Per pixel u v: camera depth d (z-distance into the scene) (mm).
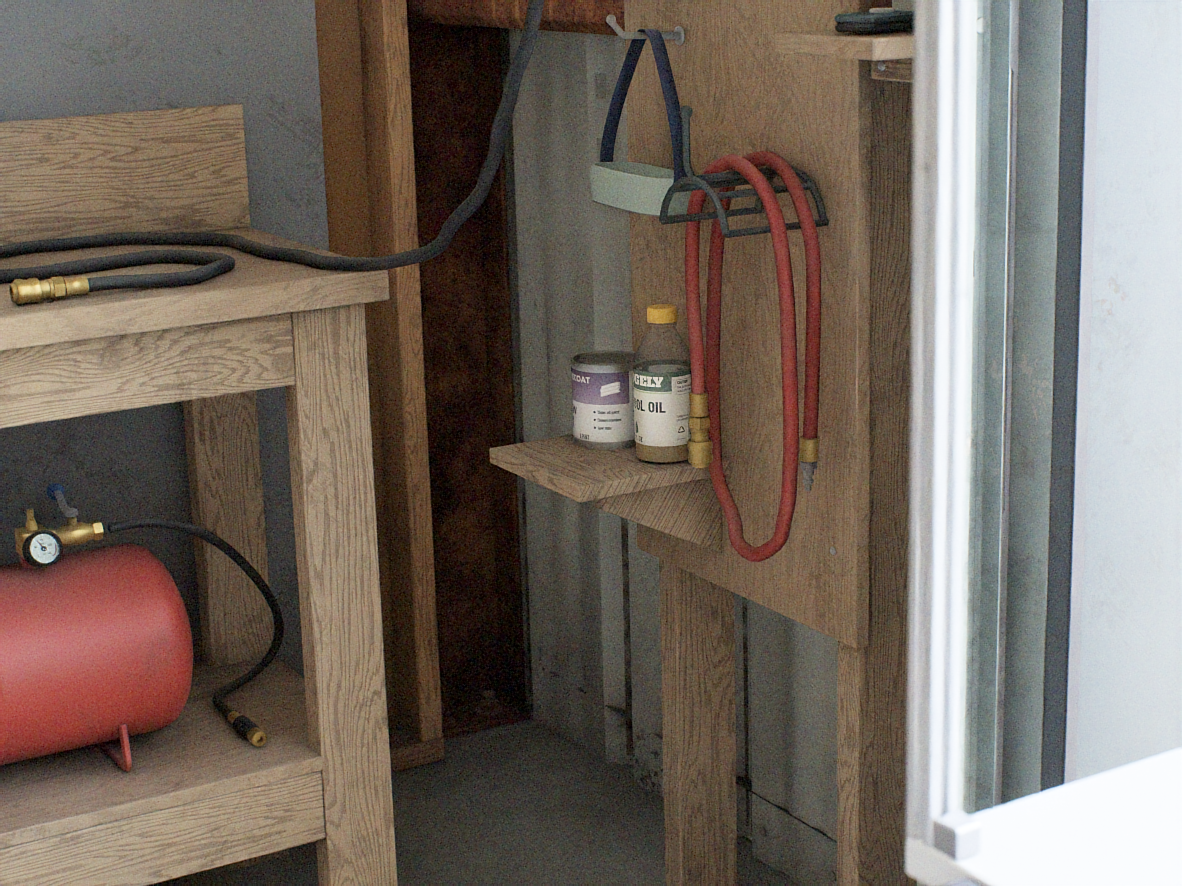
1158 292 1887
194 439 2678
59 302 2190
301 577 2417
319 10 2928
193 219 2645
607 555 3062
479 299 3232
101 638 2353
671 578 2527
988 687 1968
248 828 2420
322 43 2941
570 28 2559
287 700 2632
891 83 2083
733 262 2273
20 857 2281
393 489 3103
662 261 2400
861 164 2059
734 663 2594
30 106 2646
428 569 3102
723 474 2276
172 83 2736
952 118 992
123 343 2224
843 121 2066
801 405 2203
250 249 2454
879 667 2234
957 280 1008
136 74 2709
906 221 2129
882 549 2202
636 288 2459
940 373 1014
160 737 2523
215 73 2764
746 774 2862
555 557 3186
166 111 2598
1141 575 1951
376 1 2899
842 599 2192
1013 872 1047
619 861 2829
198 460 2684
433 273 3181
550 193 3030
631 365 2376
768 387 2252
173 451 2841
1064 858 1060
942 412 1020
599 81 2886
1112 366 1876
